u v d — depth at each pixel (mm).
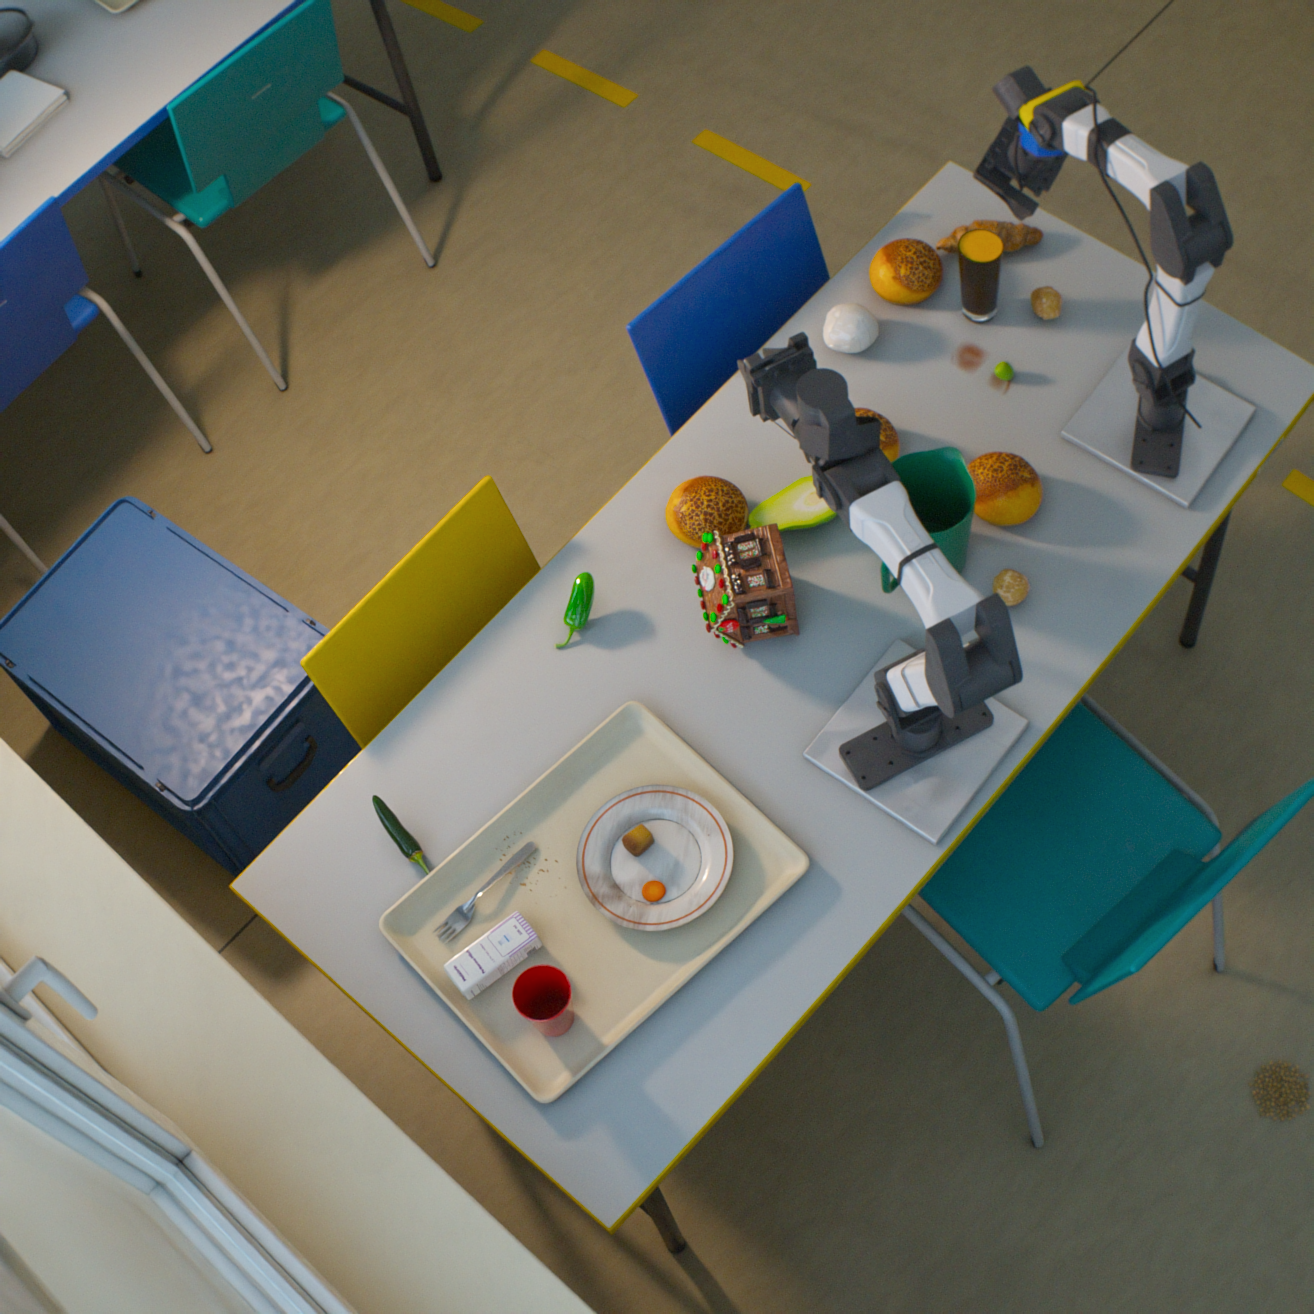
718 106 3770
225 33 3154
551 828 2311
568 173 3782
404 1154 2007
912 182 3555
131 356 3854
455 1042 2223
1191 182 1953
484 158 3860
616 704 2366
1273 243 3286
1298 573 2982
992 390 2431
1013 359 2445
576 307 3613
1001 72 3635
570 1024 2178
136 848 3320
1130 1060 2715
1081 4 3676
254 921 3198
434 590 2490
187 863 3281
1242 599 2990
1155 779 2426
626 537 2471
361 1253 1970
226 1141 2064
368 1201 1993
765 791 2263
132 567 3196
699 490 2392
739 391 2530
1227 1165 2604
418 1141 2954
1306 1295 2485
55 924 2241
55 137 3139
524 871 2295
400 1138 2016
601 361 3538
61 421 3822
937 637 1803
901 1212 2711
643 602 2421
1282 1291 2499
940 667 1826
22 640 3188
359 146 3971
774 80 3768
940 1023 2821
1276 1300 2496
